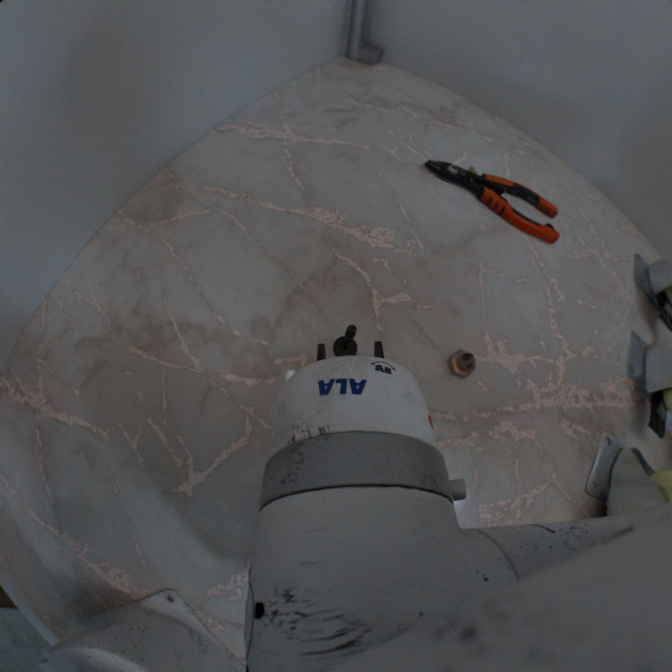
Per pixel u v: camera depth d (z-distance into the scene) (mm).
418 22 288
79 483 181
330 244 260
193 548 180
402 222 273
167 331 226
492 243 276
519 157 329
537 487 210
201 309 234
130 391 209
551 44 214
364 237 264
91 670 74
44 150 145
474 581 70
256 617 64
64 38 91
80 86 135
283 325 235
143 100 198
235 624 162
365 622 57
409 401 137
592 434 227
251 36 235
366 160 295
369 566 69
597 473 212
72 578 151
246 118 308
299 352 230
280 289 244
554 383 239
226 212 263
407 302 249
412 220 275
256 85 302
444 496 99
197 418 209
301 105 322
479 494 207
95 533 171
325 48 339
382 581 66
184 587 168
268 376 223
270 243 256
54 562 152
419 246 267
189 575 172
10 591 125
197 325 230
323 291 246
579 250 290
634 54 145
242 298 239
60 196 186
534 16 194
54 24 74
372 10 297
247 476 200
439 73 350
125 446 196
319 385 141
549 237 277
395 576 68
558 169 336
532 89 288
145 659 95
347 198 277
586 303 269
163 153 265
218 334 229
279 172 282
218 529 186
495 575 72
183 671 102
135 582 163
